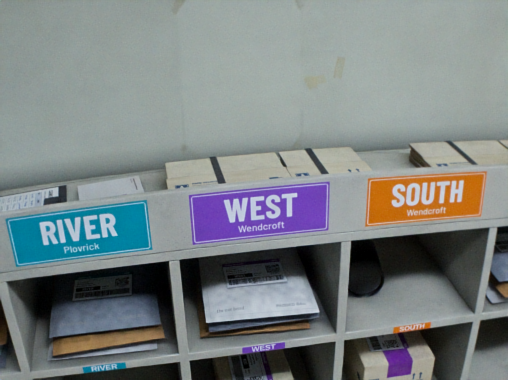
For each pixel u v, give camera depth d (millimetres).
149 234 947
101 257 957
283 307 1076
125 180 1161
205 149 1234
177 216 938
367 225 988
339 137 1255
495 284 1143
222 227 957
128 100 1158
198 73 1147
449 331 1239
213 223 951
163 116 1185
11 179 1207
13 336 1011
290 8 1097
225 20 1097
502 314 1131
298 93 1194
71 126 1169
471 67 1198
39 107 1138
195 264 1244
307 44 1141
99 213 917
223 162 1141
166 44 1108
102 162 1218
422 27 1142
